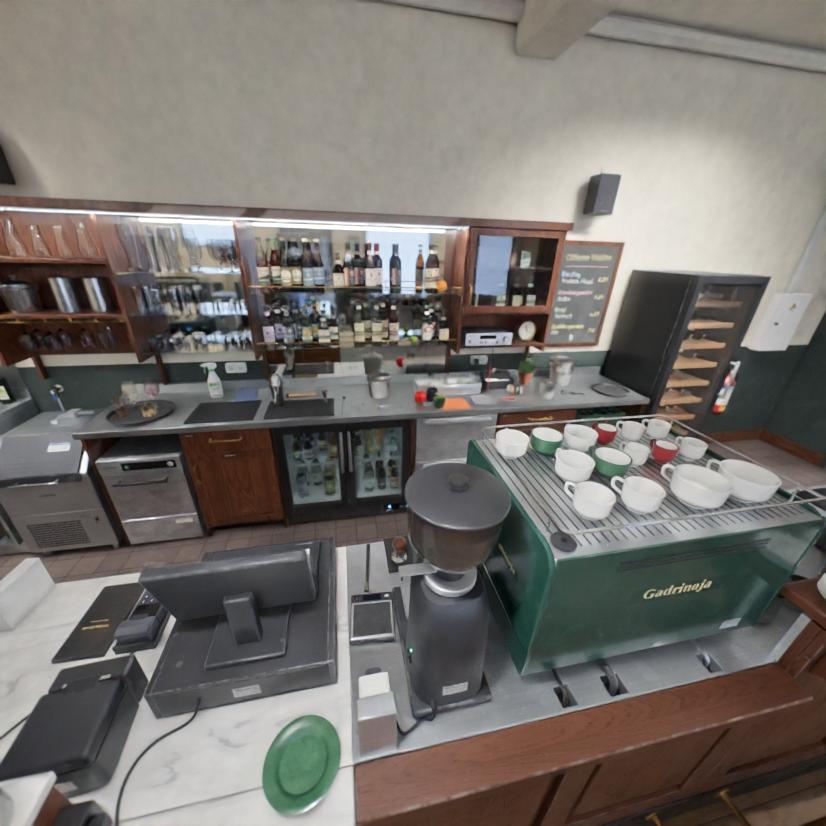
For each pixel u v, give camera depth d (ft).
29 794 1.787
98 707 2.357
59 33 5.706
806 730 3.935
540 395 8.750
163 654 2.761
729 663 3.142
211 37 6.055
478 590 2.500
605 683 3.205
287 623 2.970
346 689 2.877
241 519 8.100
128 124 6.323
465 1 6.277
